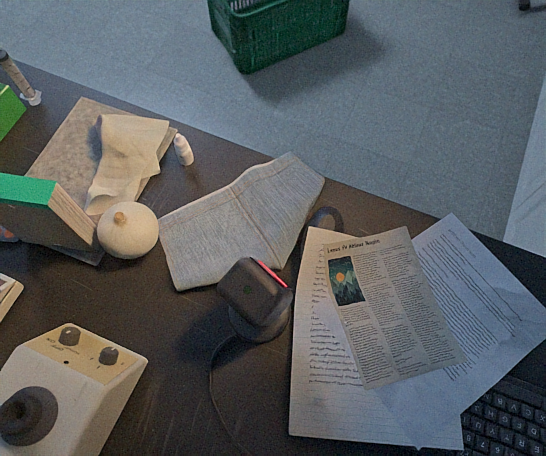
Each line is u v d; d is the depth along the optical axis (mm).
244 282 510
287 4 1778
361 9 2140
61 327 590
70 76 1973
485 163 1797
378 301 642
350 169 1787
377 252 679
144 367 596
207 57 2020
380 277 662
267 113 1898
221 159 749
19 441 477
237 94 1938
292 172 735
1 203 549
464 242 688
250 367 613
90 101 791
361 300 641
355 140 1843
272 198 699
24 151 754
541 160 1476
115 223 612
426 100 1924
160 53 2029
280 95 1936
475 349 615
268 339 616
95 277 665
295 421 573
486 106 1910
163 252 681
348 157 1810
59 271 669
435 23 2104
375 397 576
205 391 601
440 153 1816
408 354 598
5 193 535
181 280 644
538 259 677
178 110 1902
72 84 811
